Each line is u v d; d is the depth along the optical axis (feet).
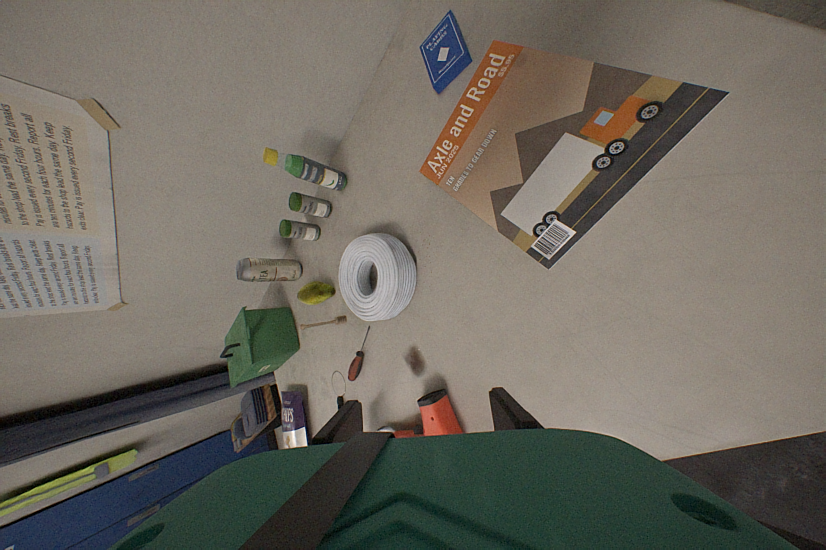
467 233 1.150
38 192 1.307
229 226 2.053
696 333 0.676
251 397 5.440
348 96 1.698
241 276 1.916
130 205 1.573
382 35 1.512
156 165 1.473
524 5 0.990
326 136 1.847
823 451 1.002
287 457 0.166
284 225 1.853
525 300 0.975
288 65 1.404
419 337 1.339
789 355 0.579
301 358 2.296
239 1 1.133
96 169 1.348
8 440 2.485
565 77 0.879
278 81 1.440
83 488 5.646
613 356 0.793
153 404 3.316
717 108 0.656
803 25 0.574
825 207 0.551
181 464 6.918
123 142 1.321
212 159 1.595
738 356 0.628
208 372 4.049
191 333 2.973
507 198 1.013
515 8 1.013
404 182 1.427
